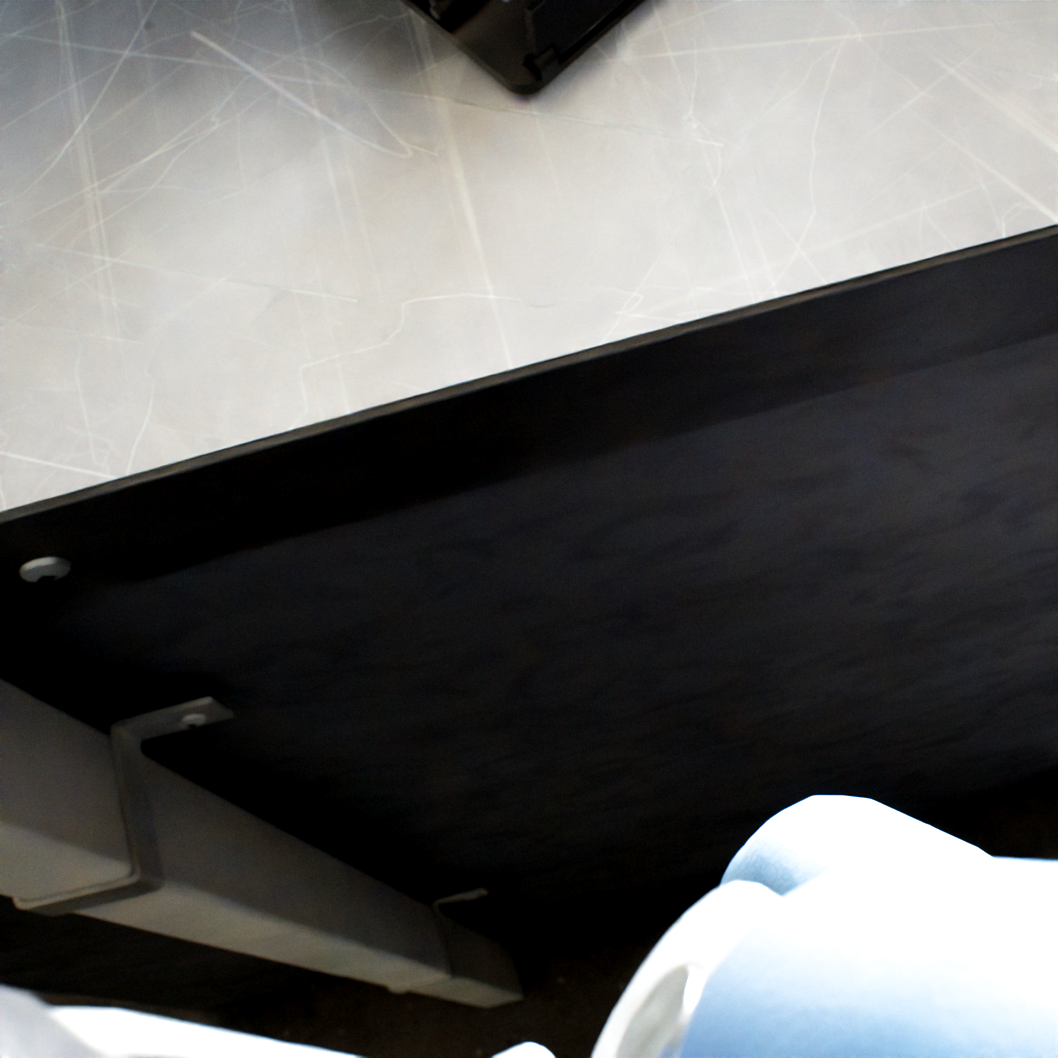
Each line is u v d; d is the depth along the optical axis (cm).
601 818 82.0
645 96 31.8
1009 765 102.7
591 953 124.0
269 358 31.0
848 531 45.8
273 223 31.9
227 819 53.4
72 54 33.8
